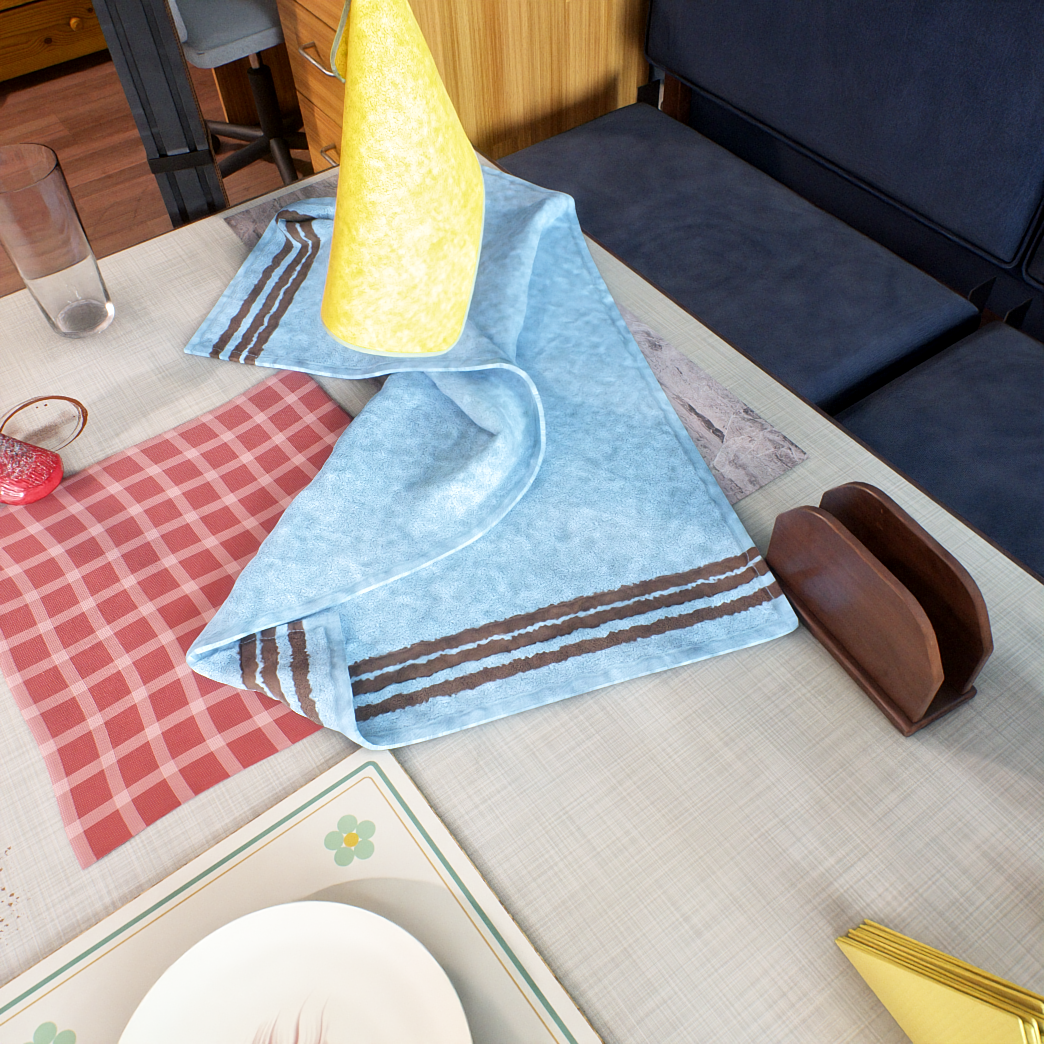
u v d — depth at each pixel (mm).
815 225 1491
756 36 1523
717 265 1450
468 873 581
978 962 543
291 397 849
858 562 605
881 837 589
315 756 637
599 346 868
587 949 556
